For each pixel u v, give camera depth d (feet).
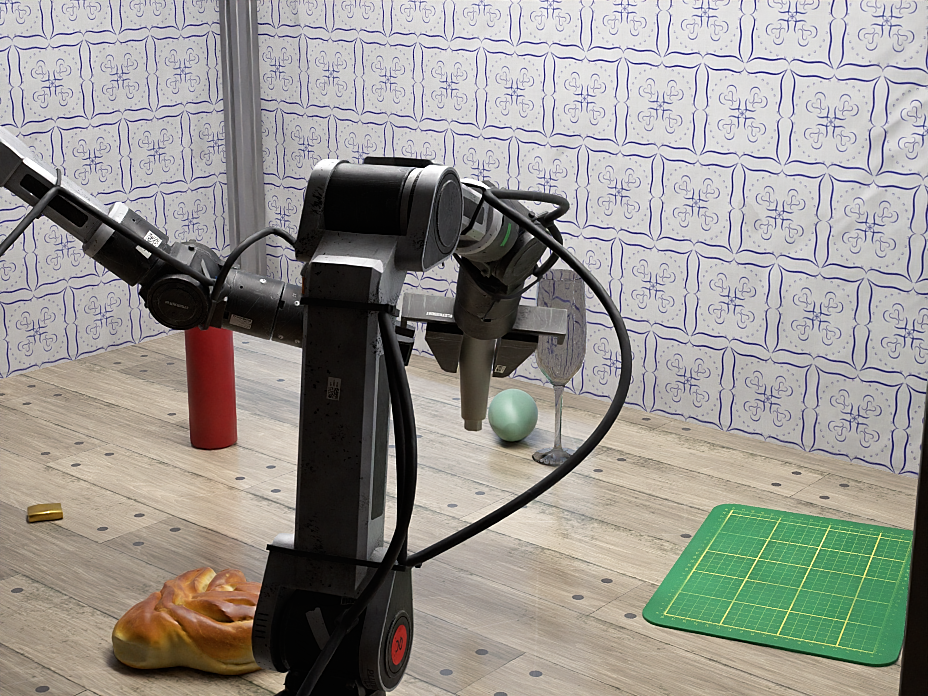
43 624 4.301
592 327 6.220
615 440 5.799
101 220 4.328
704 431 5.902
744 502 5.193
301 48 6.975
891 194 5.240
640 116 5.843
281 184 7.265
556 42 6.027
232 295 4.552
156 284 4.510
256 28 7.125
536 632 4.254
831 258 5.443
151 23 6.813
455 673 4.025
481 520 3.137
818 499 5.222
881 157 5.235
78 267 6.752
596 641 4.203
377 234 3.164
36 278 6.592
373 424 3.124
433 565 4.688
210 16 7.065
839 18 5.225
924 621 2.008
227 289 4.501
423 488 5.313
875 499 5.223
